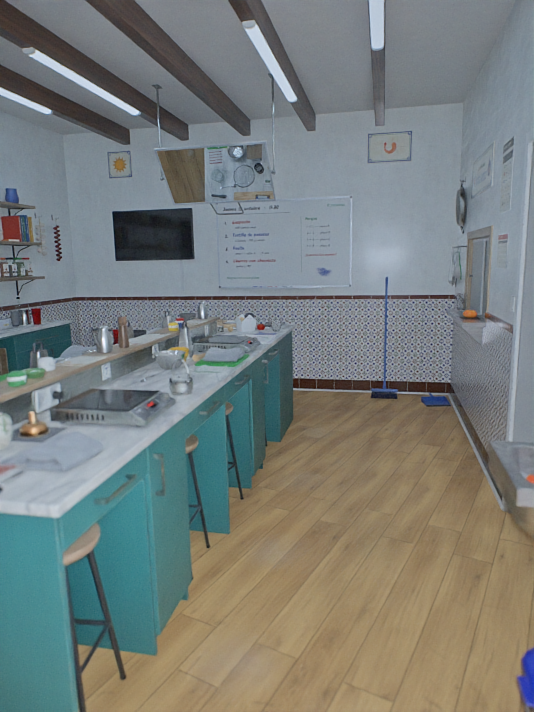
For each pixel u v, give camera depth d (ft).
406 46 12.359
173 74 12.373
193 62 12.987
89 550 5.333
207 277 19.921
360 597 7.682
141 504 6.258
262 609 7.464
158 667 6.437
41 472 4.907
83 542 5.378
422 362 18.769
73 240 20.821
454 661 6.433
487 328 12.272
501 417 10.673
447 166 17.452
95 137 19.856
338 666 6.393
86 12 10.352
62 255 20.258
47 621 4.598
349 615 7.301
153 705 5.887
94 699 5.985
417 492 11.063
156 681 6.223
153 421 6.405
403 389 19.083
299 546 9.080
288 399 15.376
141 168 19.694
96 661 6.555
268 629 7.058
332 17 10.791
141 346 9.471
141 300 20.644
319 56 12.858
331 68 13.687
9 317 17.412
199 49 12.278
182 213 19.415
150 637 6.585
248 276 19.531
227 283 19.752
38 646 4.672
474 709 5.747
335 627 7.069
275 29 11.297
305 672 6.311
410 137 17.506
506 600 7.547
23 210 18.018
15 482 4.694
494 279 11.722
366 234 18.400
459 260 15.833
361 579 8.112
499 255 11.212
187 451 8.060
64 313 20.421
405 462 12.690
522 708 5.747
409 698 5.908
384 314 18.746
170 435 6.764
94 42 11.766
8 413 6.242
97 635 6.758
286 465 12.661
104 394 6.885
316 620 7.214
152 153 19.500
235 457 10.694
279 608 7.478
